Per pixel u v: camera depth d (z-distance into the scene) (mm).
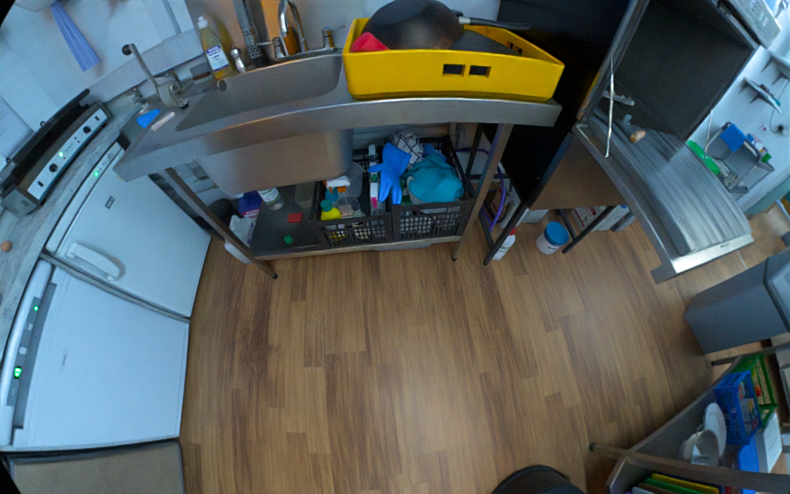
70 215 399
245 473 680
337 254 1268
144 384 598
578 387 891
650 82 540
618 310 1079
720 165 1139
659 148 416
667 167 375
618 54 305
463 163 1398
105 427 364
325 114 447
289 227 1046
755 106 737
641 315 1052
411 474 737
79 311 402
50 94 369
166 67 570
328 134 571
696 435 428
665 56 441
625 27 253
